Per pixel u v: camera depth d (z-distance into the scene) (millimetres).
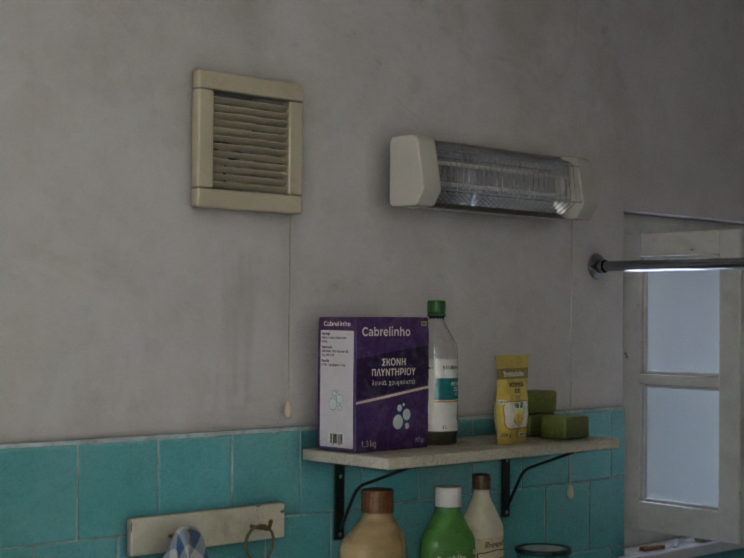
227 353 2437
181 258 2373
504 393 2668
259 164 2467
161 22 2349
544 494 3003
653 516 3198
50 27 2205
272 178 2567
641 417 3239
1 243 2143
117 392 2283
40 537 2174
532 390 2874
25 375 2169
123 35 2298
